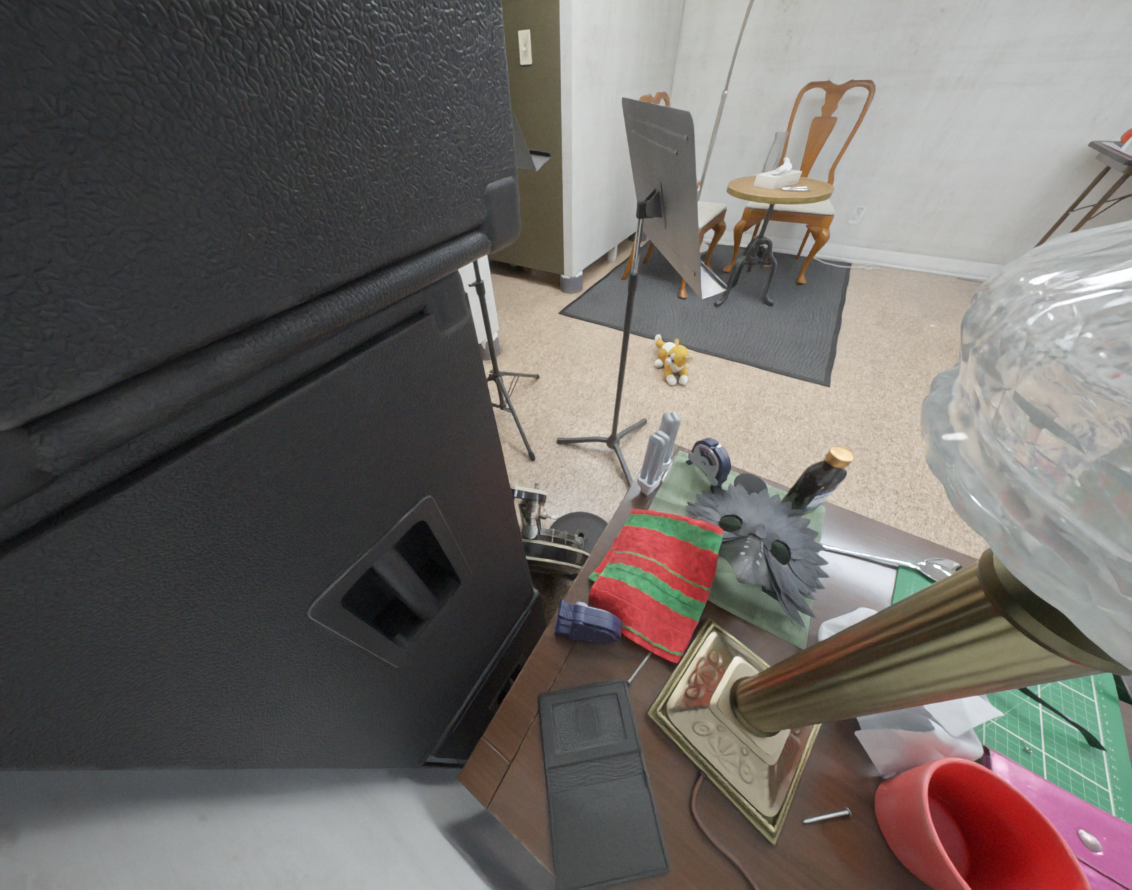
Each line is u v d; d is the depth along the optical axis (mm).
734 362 1897
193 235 85
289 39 87
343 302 122
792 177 1886
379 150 113
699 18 2388
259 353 106
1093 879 319
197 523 135
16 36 60
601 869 344
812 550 533
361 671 258
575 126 1900
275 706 202
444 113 127
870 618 215
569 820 367
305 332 114
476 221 157
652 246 2739
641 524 557
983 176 2173
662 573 492
